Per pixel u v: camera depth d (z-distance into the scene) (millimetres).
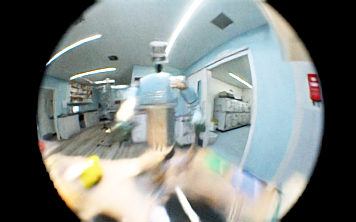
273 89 564
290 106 367
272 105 611
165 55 565
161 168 144
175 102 735
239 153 1578
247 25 440
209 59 1600
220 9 351
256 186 103
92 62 1136
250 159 874
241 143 2072
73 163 103
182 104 3015
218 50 1290
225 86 3840
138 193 131
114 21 383
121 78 3107
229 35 841
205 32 920
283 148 426
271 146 600
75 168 84
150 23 689
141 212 81
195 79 2151
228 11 339
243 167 959
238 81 3303
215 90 3572
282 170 338
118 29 591
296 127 283
